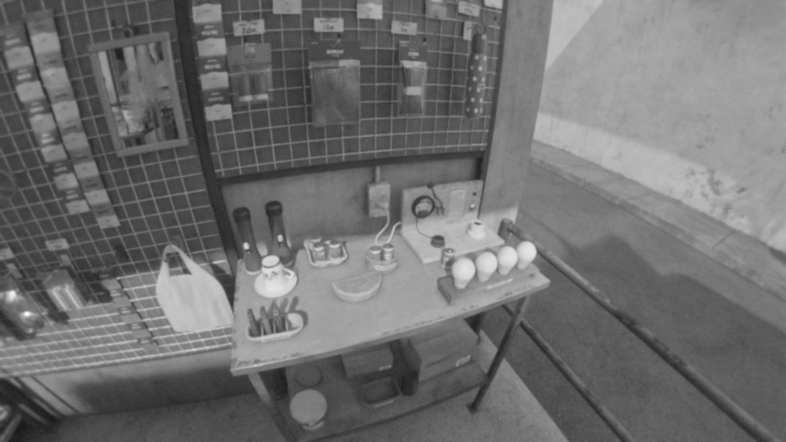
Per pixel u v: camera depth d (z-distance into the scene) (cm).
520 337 164.6
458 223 107.2
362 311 71.5
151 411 113.3
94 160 59.4
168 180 70.4
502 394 132.3
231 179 78.1
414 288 79.1
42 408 91.6
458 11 73.8
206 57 59.6
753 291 178.4
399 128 87.2
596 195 362.8
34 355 75.3
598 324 168.1
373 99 80.2
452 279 77.3
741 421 41.6
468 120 93.6
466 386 107.3
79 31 45.8
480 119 94.9
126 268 76.4
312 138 79.9
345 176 93.9
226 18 57.5
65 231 64.0
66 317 74.7
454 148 97.1
